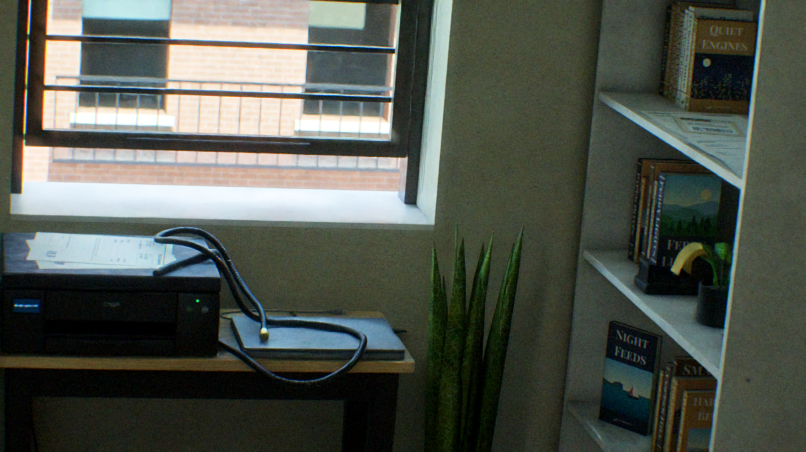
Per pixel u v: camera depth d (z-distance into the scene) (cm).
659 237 404.8
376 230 421.1
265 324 388.6
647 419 414.3
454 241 425.4
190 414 422.3
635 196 417.8
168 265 376.9
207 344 378.9
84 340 372.5
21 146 418.6
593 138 421.3
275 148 431.3
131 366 375.7
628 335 415.5
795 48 333.2
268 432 427.0
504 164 423.6
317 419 428.7
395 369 387.2
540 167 425.5
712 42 400.4
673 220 404.6
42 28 414.1
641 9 416.6
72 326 377.4
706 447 389.7
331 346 385.9
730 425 348.0
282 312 414.0
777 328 345.3
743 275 341.4
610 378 420.2
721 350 359.9
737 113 405.3
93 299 372.0
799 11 331.7
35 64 415.6
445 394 407.8
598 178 423.7
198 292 376.7
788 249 342.0
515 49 417.9
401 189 442.8
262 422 426.2
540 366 436.7
